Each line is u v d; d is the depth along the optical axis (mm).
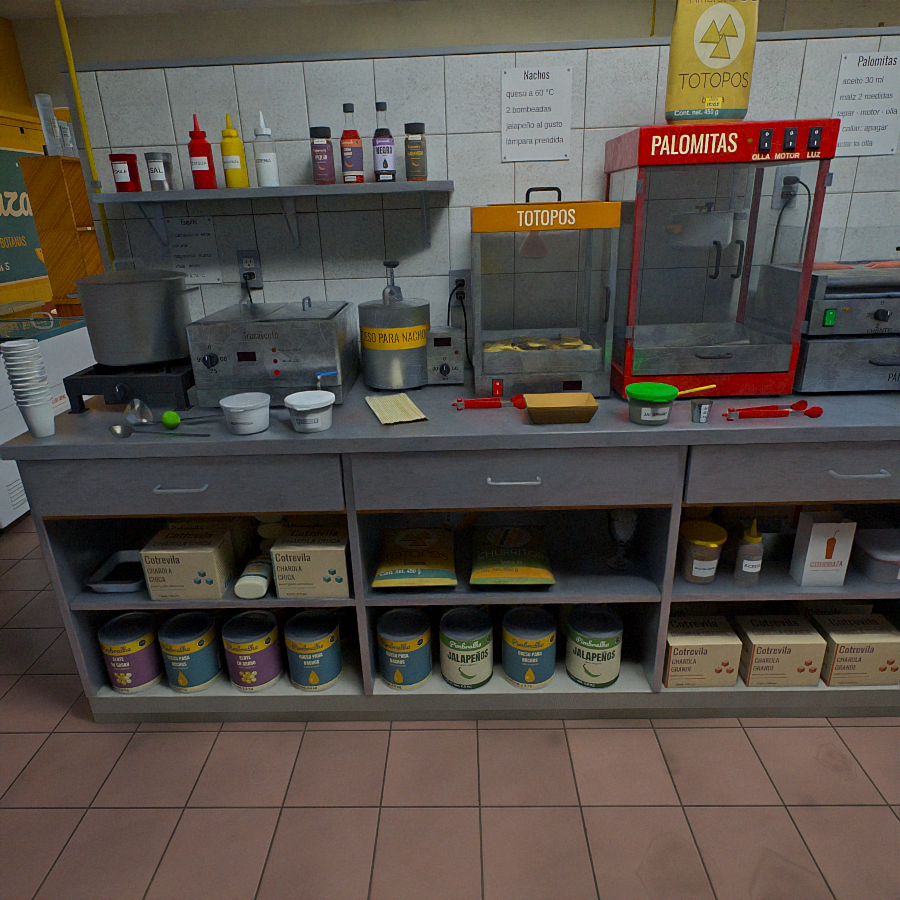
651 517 1761
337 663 1862
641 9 3947
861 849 1450
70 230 4141
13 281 5996
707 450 1507
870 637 1756
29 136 6269
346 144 1750
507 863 1448
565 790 1622
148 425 1645
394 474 1550
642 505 1587
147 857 1491
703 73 1498
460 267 1986
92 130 1870
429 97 1818
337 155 1879
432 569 1738
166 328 1763
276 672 1875
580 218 1547
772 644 1747
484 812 1571
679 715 1827
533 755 1728
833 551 1657
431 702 1831
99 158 1897
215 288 2028
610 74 1787
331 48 4063
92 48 4095
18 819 1598
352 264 1991
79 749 1801
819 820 1521
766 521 1868
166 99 1836
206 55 4094
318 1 3899
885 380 1651
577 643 1788
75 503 1600
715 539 1666
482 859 1459
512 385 1702
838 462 1510
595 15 3964
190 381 1786
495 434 1495
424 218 1872
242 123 1854
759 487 1539
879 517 2044
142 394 1744
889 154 1842
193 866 1467
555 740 1773
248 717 1868
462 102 1821
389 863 1457
